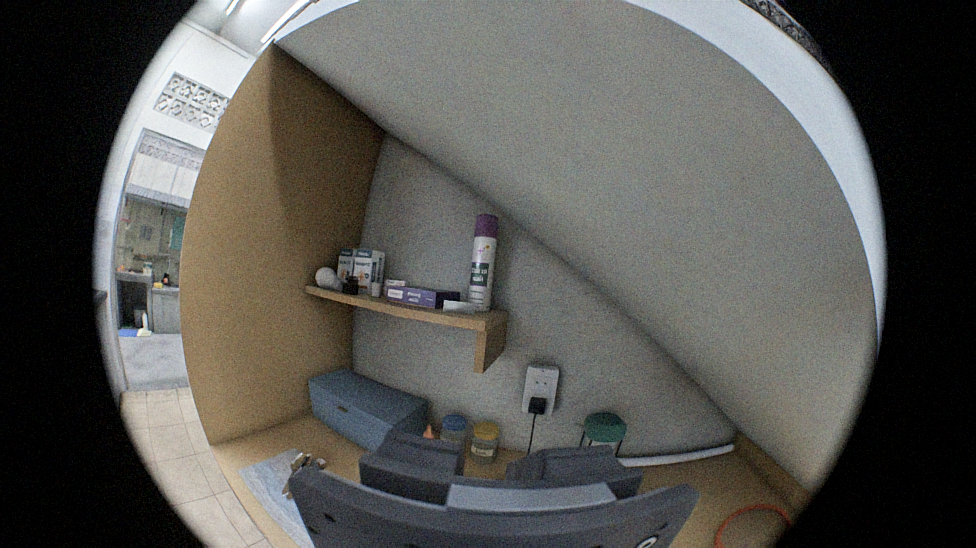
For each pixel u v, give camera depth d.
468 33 0.075
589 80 0.066
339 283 0.543
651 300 0.255
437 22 0.075
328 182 0.584
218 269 0.291
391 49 0.124
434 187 0.686
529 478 0.070
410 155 0.727
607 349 0.521
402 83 0.189
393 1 0.065
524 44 0.067
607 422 0.396
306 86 0.406
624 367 0.503
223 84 0.755
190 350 0.201
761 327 0.079
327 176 0.576
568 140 0.117
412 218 0.697
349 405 0.466
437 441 0.064
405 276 0.686
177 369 0.773
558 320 0.561
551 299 0.570
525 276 0.592
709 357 0.211
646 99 0.055
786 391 0.068
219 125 0.216
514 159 0.208
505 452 0.538
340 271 0.628
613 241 0.203
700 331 0.182
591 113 0.083
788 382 0.064
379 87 0.247
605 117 0.079
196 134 0.716
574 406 0.526
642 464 0.410
